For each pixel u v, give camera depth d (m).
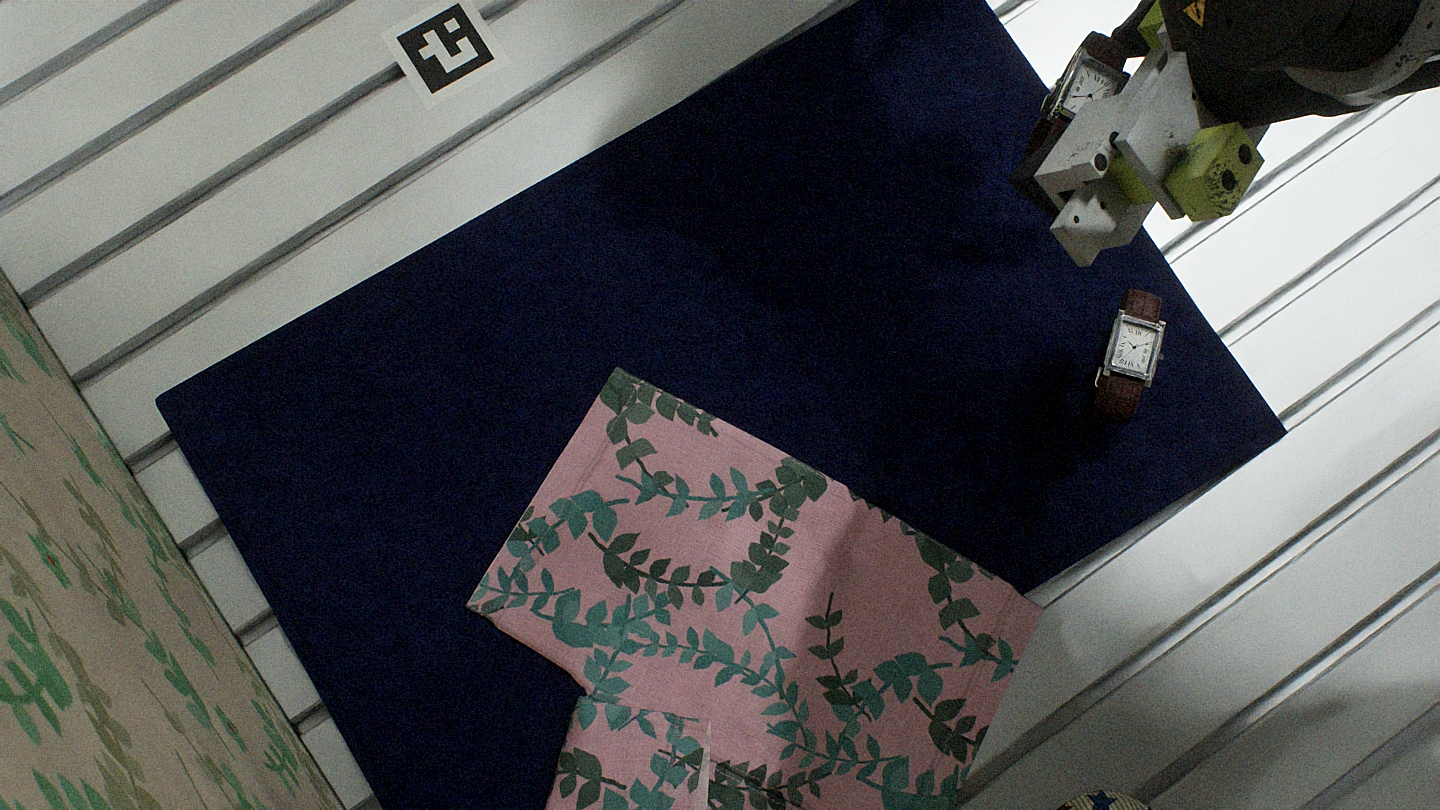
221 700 0.778
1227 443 0.953
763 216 0.980
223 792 0.665
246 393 0.951
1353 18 0.556
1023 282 0.973
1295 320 0.974
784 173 0.986
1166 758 0.915
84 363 0.957
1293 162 1.009
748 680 0.916
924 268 0.974
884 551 0.933
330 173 0.986
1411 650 0.931
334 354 0.957
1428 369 0.968
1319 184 0.994
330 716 0.914
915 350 0.962
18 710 0.489
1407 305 0.977
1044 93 1.000
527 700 0.913
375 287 0.966
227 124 0.992
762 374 0.958
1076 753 0.915
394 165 0.987
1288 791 0.912
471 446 0.945
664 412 0.949
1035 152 0.747
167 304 0.966
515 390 0.953
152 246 0.974
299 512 0.935
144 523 0.884
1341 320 0.974
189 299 0.967
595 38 1.008
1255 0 0.561
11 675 0.504
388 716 0.910
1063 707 0.922
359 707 0.911
